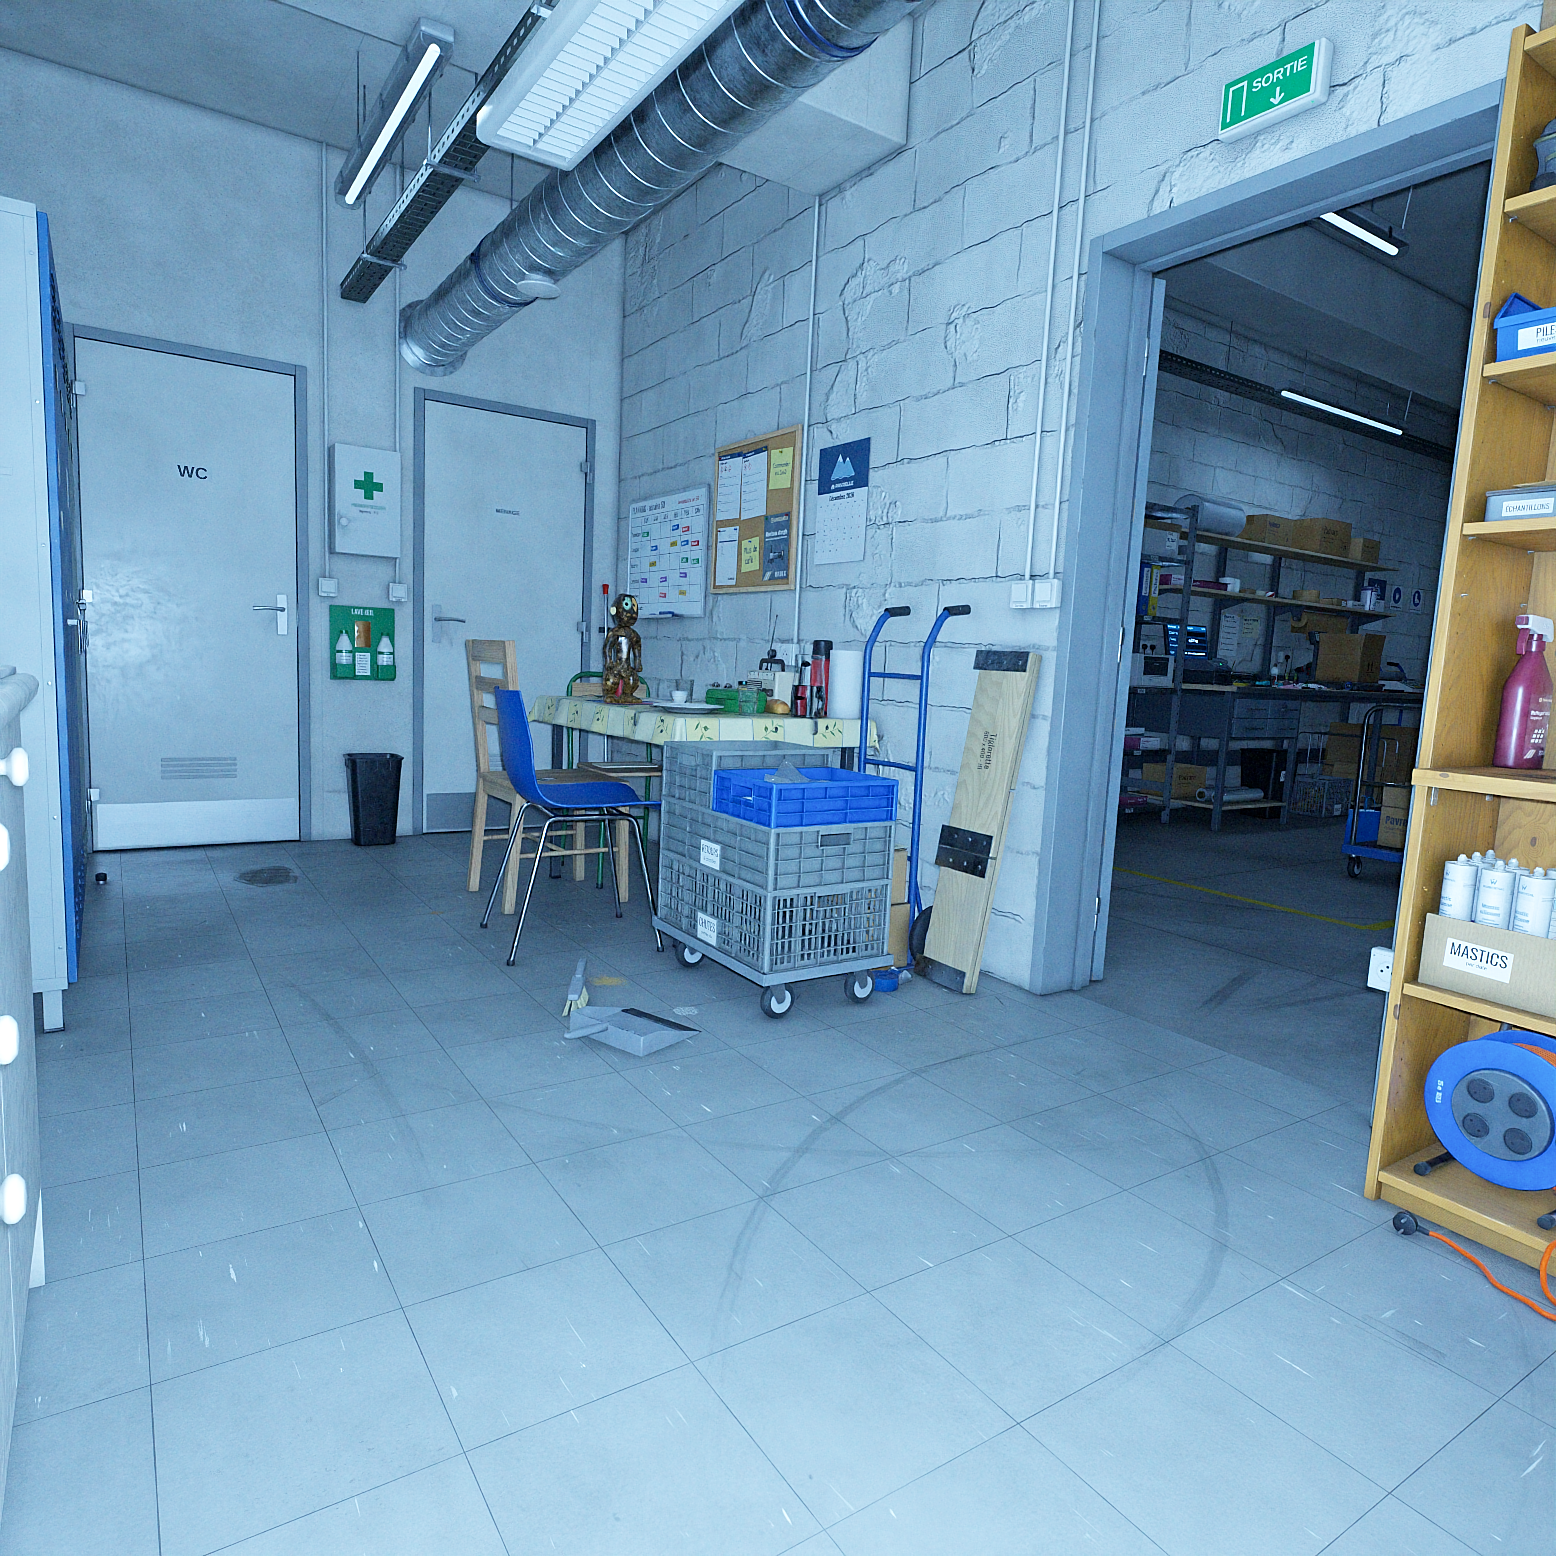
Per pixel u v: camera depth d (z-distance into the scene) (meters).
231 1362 1.291
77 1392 1.228
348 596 4.550
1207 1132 2.082
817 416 3.737
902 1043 2.489
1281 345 7.091
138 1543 1.030
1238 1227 1.726
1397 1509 1.150
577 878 4.060
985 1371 1.342
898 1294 1.497
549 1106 2.054
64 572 2.368
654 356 4.818
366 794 4.498
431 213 3.473
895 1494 1.136
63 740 2.242
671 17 2.106
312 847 4.450
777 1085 2.208
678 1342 1.369
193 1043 2.280
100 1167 1.740
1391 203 4.935
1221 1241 1.680
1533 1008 1.652
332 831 4.642
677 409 4.641
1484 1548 1.103
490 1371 1.297
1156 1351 1.399
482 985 2.761
